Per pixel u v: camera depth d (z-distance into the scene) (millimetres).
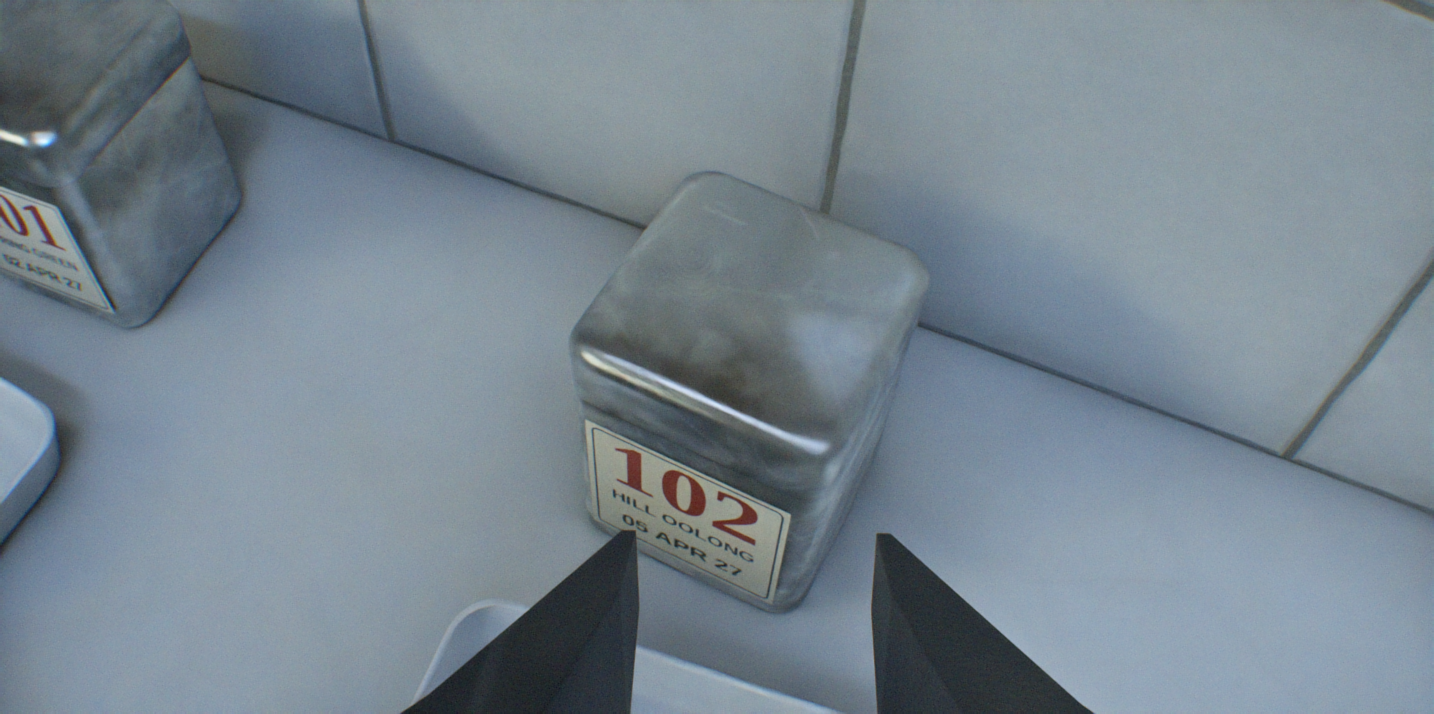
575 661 95
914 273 255
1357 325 279
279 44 362
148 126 301
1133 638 292
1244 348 301
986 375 339
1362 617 298
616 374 236
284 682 271
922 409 330
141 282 319
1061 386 338
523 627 101
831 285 251
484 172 372
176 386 319
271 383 322
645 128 328
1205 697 283
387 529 298
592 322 241
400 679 274
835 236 259
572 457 314
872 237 260
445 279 347
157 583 284
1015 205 296
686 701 268
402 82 353
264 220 357
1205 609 298
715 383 234
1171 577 303
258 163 372
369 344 332
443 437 315
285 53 364
